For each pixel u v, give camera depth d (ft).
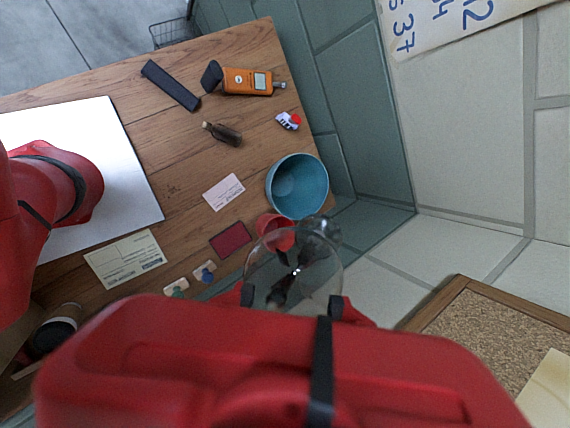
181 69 1.883
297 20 2.136
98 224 1.815
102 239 1.846
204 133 2.048
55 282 1.799
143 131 1.854
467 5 1.164
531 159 1.280
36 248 0.912
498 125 1.321
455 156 1.600
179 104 1.929
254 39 2.074
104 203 1.806
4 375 1.775
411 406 0.318
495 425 0.297
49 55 3.532
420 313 1.267
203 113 2.014
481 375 0.372
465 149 1.526
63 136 1.631
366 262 1.840
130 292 2.039
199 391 0.278
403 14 1.420
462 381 0.358
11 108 1.523
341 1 1.704
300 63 2.392
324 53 2.071
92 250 1.861
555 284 1.203
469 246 1.607
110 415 0.247
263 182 2.371
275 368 0.352
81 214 1.586
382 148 2.081
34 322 1.660
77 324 1.708
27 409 1.864
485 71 1.249
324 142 2.736
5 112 1.515
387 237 2.012
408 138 1.823
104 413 0.247
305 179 2.434
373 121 2.012
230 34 1.985
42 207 1.037
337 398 0.275
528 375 0.918
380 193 2.400
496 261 1.438
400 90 1.682
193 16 3.666
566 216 1.277
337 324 0.454
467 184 1.630
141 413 0.244
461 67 1.325
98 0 3.645
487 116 1.341
